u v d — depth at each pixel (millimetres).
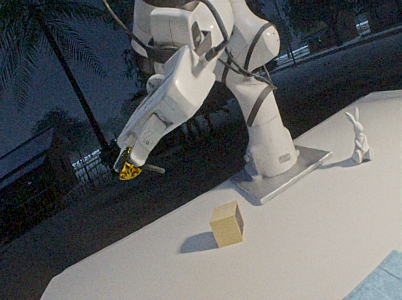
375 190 457
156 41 333
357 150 574
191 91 247
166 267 582
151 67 369
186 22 291
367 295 276
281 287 374
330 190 549
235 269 470
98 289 607
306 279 363
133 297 519
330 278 339
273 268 423
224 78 737
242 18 654
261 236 529
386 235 344
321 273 357
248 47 654
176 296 469
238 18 656
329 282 333
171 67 295
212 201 823
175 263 582
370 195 454
